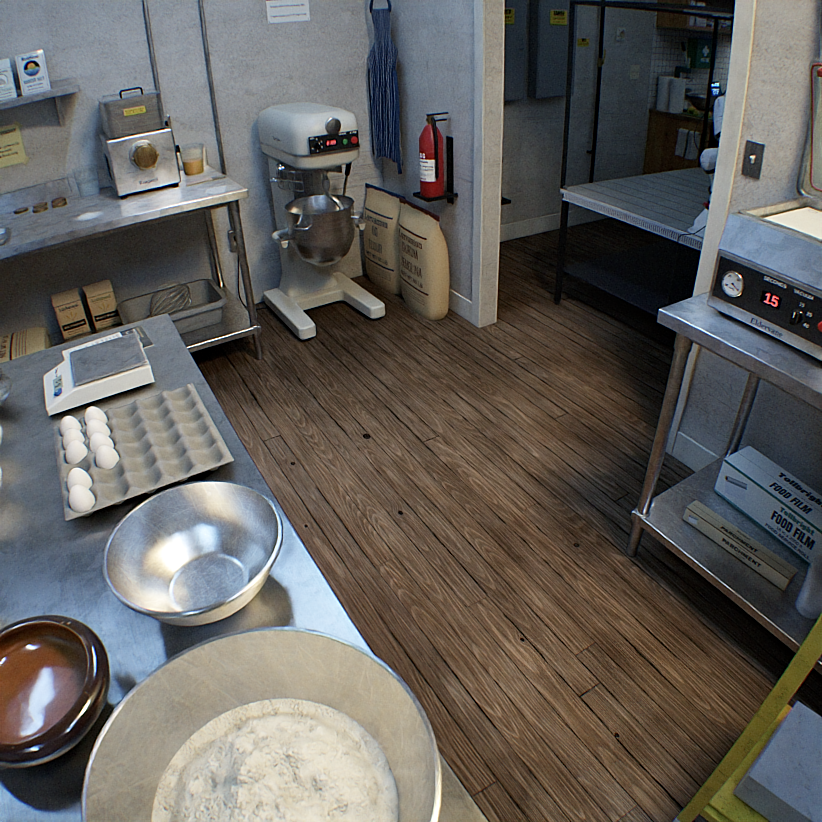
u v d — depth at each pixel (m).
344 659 0.636
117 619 0.803
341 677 0.644
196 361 3.262
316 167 2.871
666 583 1.922
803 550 1.689
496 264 3.297
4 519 0.970
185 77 2.985
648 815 1.314
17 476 1.068
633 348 3.210
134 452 1.101
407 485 2.384
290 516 2.262
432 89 3.098
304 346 3.347
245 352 3.320
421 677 1.695
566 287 3.887
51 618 0.708
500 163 2.993
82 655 0.717
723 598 1.850
